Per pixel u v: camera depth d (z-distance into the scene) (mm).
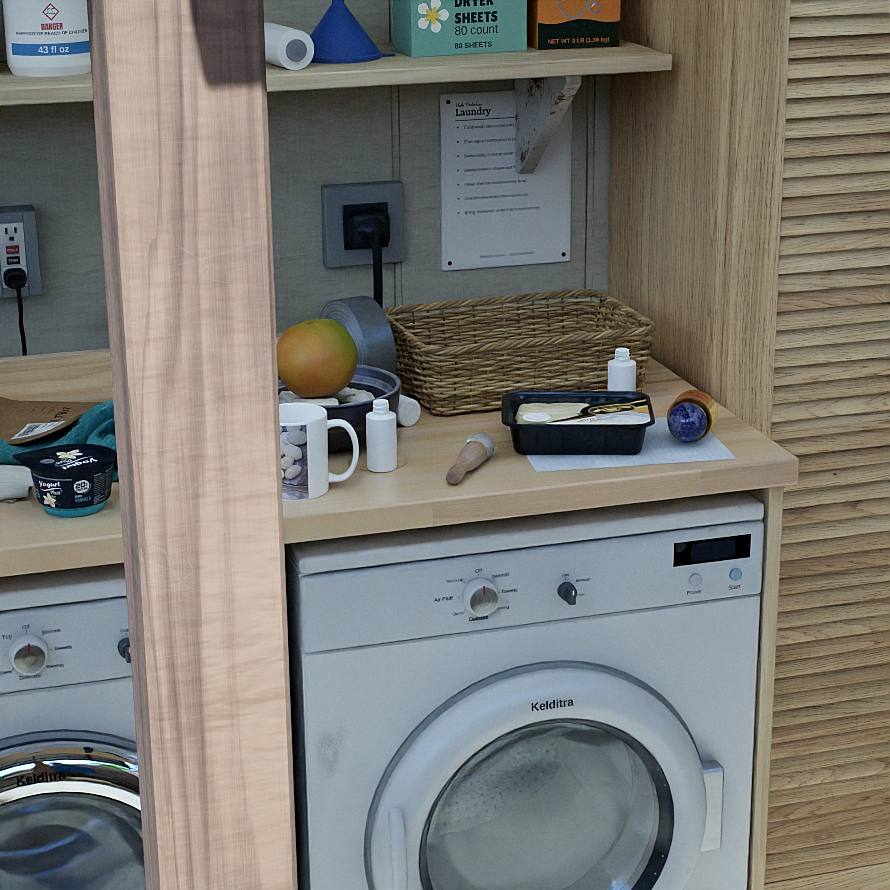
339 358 2387
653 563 2427
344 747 2385
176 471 1171
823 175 2592
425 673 2386
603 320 2782
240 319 1154
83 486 2209
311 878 2430
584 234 2987
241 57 1107
